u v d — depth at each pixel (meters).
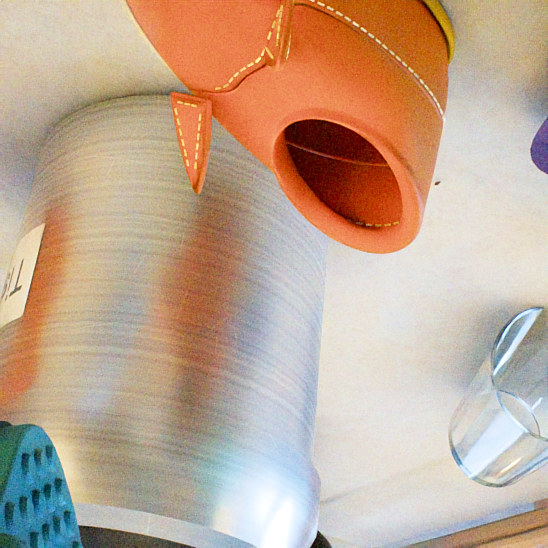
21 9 0.347
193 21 0.279
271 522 0.327
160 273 0.339
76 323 0.333
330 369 0.559
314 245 0.385
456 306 0.487
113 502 0.306
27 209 0.387
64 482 0.116
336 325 0.515
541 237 0.430
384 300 0.488
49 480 0.113
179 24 0.282
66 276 0.344
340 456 0.669
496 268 0.454
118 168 0.360
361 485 0.715
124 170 0.359
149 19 0.287
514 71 0.346
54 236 0.357
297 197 0.310
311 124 0.333
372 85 0.282
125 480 0.306
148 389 0.320
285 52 0.249
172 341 0.329
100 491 0.306
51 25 0.352
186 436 0.313
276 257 0.362
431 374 0.550
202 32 0.281
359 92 0.282
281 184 0.308
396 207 0.319
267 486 0.323
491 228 0.428
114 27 0.351
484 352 0.523
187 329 0.332
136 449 0.307
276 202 0.370
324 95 0.284
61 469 0.119
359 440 0.642
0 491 0.096
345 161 0.333
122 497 0.306
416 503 0.733
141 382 0.321
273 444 0.330
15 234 0.475
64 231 0.355
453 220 0.427
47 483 0.112
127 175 0.358
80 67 0.370
